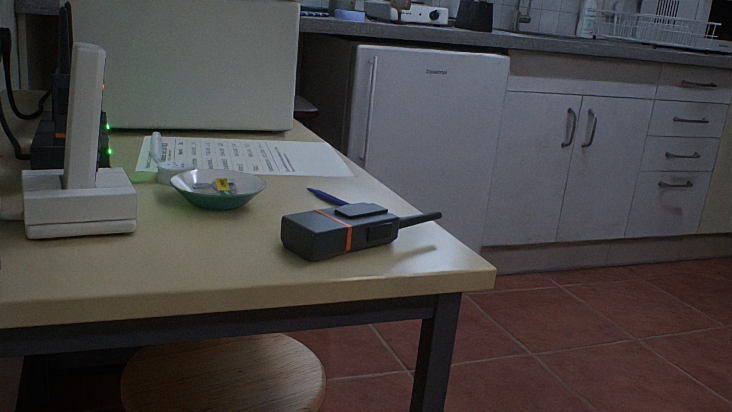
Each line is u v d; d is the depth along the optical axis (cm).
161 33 101.8
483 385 182.2
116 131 106.0
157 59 102.8
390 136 211.4
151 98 104.3
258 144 106.3
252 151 101.5
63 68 73.0
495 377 186.8
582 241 270.5
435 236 72.9
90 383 164.5
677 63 253.4
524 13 284.4
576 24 295.9
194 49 104.4
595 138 247.5
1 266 54.4
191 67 105.1
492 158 228.5
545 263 266.8
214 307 55.9
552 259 267.6
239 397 90.4
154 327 56.6
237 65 107.7
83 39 97.9
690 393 187.6
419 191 221.9
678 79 253.6
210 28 104.2
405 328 209.9
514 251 258.9
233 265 60.1
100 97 61.5
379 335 204.3
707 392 188.9
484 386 181.8
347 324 63.8
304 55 248.0
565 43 224.4
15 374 100.7
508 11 281.2
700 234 296.2
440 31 206.1
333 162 99.8
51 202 59.7
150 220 69.0
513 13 274.1
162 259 59.8
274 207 77.1
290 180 88.5
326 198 81.1
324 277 59.6
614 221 264.7
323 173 93.2
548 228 253.0
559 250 267.4
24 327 52.4
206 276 57.3
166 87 104.7
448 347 68.8
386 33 199.8
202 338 58.6
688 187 274.4
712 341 220.9
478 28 221.7
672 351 211.5
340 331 203.9
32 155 73.4
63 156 74.7
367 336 202.5
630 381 191.3
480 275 65.3
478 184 229.8
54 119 75.4
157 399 87.7
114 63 100.6
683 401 183.2
